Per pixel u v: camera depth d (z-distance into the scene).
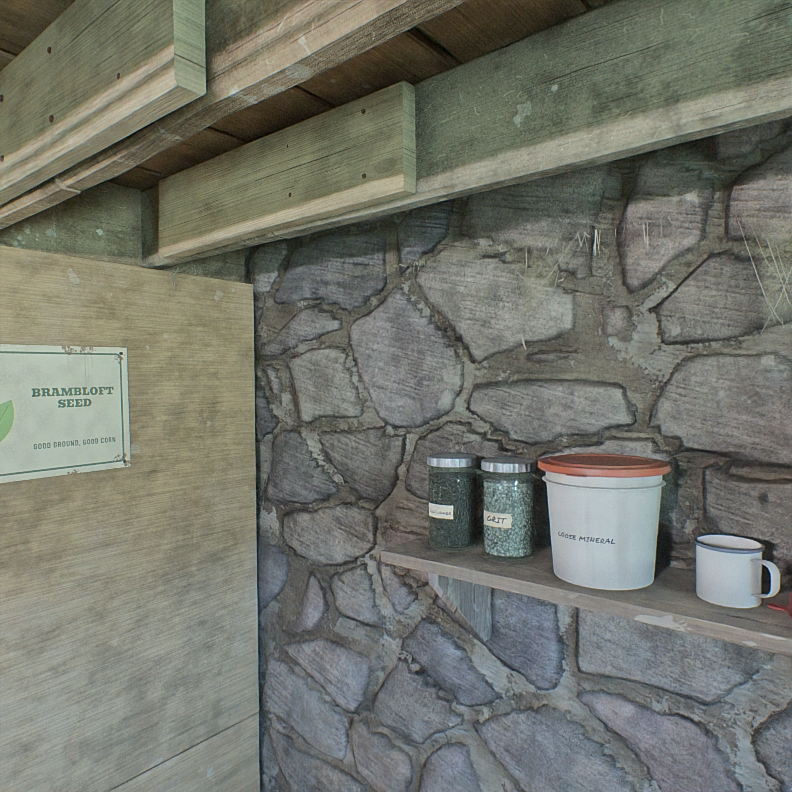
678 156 1.021
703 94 0.694
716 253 0.983
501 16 0.818
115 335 1.395
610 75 0.760
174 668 1.514
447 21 0.828
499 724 1.235
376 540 1.457
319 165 1.033
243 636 1.677
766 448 0.929
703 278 0.982
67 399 1.312
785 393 0.910
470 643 1.303
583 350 1.125
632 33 0.742
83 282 1.339
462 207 1.295
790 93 0.641
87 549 1.348
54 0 0.772
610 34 0.759
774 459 0.930
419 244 1.344
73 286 1.323
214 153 1.279
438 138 0.928
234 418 1.652
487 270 1.227
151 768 1.470
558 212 1.130
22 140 0.839
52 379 1.288
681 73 0.709
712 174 0.982
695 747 1.003
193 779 1.557
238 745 1.665
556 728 1.154
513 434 1.210
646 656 1.045
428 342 1.331
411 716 1.380
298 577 1.649
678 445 1.021
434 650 1.334
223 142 1.222
